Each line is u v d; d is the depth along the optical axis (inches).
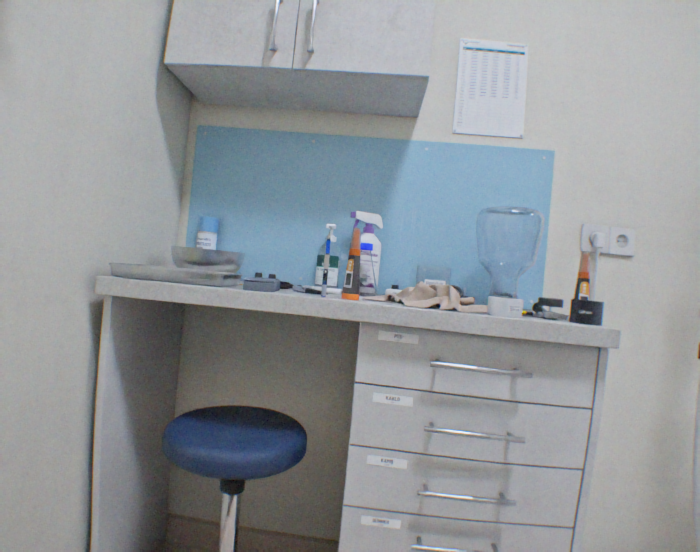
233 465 35.66
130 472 45.05
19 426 31.29
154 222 49.61
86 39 34.47
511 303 35.41
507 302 35.44
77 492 38.87
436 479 36.74
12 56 27.54
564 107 51.93
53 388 35.08
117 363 41.25
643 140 51.04
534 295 51.79
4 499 30.43
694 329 50.16
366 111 52.94
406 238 53.15
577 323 36.10
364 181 53.70
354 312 35.97
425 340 37.00
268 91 49.76
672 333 50.39
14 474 31.06
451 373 36.78
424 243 52.96
